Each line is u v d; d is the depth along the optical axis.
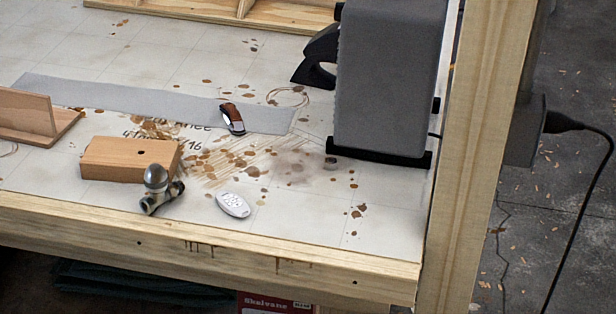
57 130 1.484
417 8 1.282
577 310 2.252
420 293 1.326
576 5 4.022
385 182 1.402
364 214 1.326
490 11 1.015
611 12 3.965
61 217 1.300
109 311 1.843
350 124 1.396
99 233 1.301
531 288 2.320
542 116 1.105
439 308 1.336
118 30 1.861
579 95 3.266
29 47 1.777
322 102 1.621
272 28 1.877
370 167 1.438
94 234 1.305
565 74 3.412
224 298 1.837
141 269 1.414
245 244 1.254
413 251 1.253
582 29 3.790
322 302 1.358
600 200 2.681
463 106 1.104
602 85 3.342
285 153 1.466
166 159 1.374
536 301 2.277
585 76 3.403
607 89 3.315
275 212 1.322
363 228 1.295
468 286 1.293
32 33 1.835
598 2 4.062
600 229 2.554
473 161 1.152
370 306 1.337
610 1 4.078
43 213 1.305
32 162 1.417
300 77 1.671
